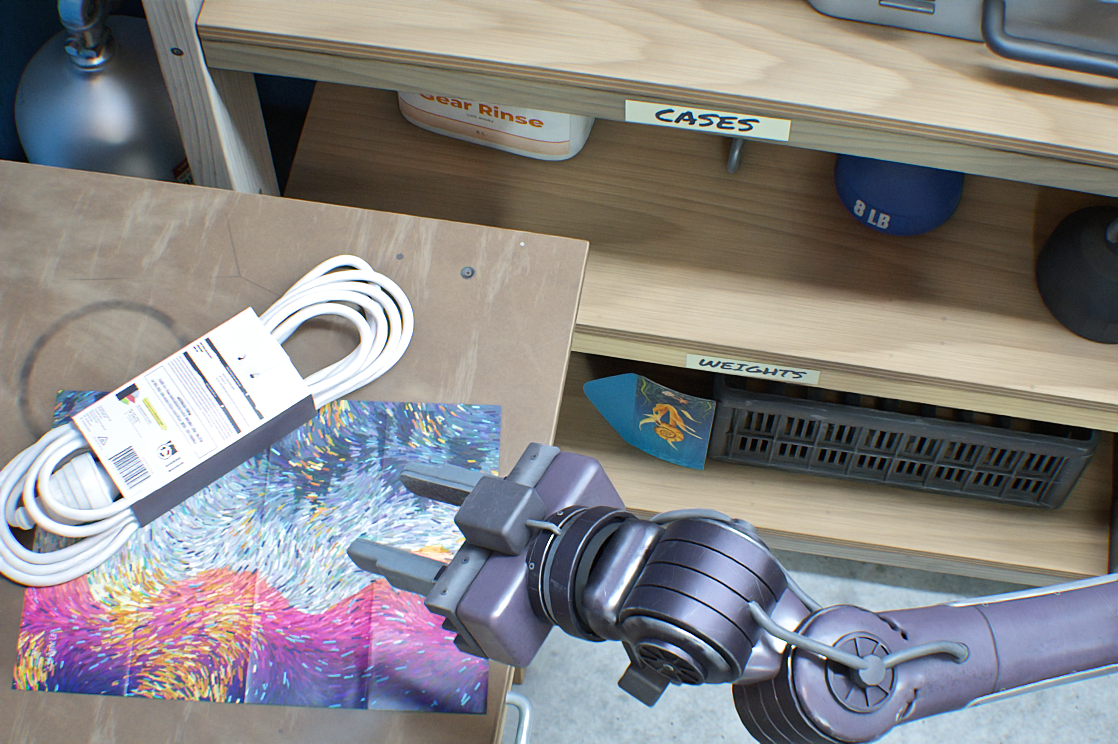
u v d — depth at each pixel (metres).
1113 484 2.140
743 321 1.633
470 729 1.099
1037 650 0.918
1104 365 1.616
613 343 1.654
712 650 0.863
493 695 1.109
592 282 1.650
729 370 1.662
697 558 0.876
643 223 1.680
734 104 1.307
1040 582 1.978
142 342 1.221
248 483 1.172
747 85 1.300
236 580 1.141
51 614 1.128
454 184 1.698
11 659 1.114
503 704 1.109
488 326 1.229
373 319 1.214
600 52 1.312
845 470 1.967
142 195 1.276
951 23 1.304
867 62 1.311
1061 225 1.634
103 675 1.110
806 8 1.334
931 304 1.643
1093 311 1.595
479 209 1.685
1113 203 1.697
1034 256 1.668
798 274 1.656
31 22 1.813
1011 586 2.079
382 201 1.689
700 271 1.657
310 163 1.708
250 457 1.179
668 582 0.873
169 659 1.116
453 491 1.013
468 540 0.951
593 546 0.915
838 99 1.295
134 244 1.257
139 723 1.097
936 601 2.070
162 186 1.279
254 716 1.100
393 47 1.313
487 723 1.100
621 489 1.981
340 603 1.135
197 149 1.474
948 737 1.994
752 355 1.630
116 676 1.110
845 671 0.871
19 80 1.808
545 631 0.948
